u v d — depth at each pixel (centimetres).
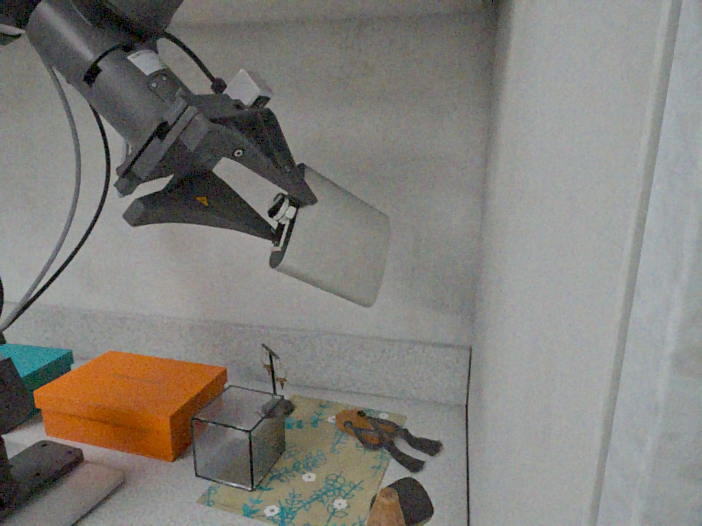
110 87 30.2
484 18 58.3
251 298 74.8
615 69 10.3
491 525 28.6
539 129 20.1
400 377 70.6
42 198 78.9
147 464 56.5
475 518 41.4
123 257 78.2
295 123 66.6
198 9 57.5
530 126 22.9
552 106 17.5
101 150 74.3
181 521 48.1
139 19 29.9
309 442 60.6
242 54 65.8
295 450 59.0
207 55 67.0
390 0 53.1
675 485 7.9
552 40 18.4
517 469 20.1
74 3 28.4
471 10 56.8
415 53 60.9
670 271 7.5
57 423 60.5
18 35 36.9
